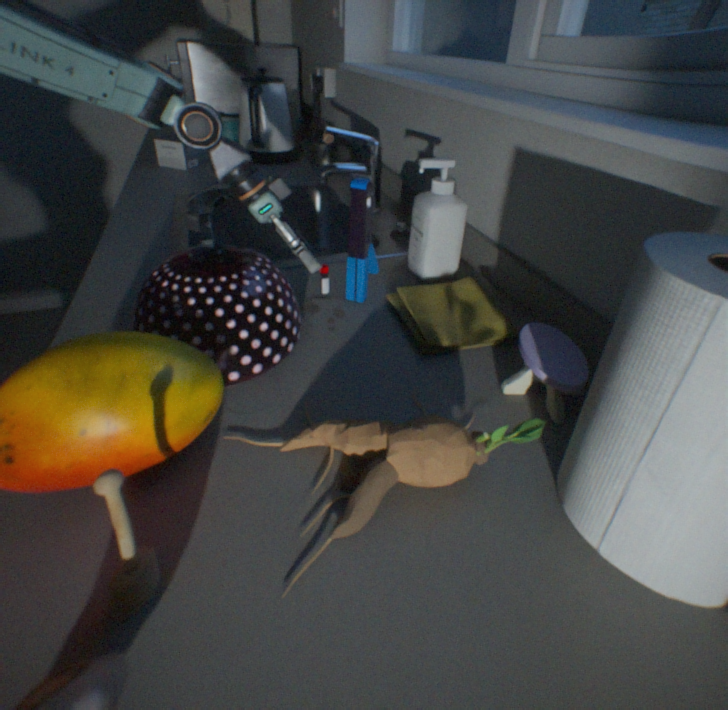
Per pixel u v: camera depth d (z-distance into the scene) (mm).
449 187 624
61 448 292
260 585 291
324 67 1404
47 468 294
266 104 1169
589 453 316
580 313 518
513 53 783
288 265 688
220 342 425
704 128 457
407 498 352
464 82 849
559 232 556
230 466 368
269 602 284
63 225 1930
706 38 512
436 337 519
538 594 298
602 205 489
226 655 265
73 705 226
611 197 477
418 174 915
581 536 334
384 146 1074
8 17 341
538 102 598
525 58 757
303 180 1112
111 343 328
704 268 249
